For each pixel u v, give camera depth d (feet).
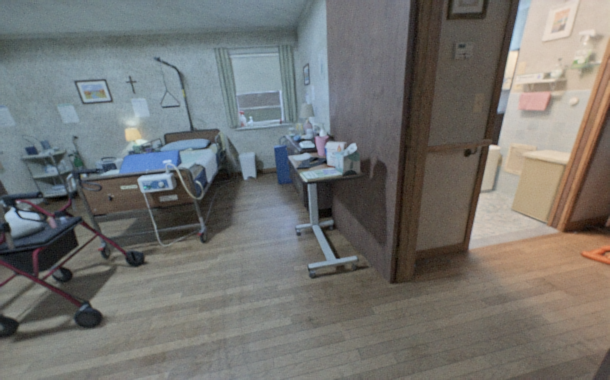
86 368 4.077
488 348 3.892
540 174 7.109
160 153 7.719
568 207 6.485
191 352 4.206
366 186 5.524
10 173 10.636
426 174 5.295
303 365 3.858
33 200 11.512
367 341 4.155
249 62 12.715
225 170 14.394
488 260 5.857
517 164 8.917
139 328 4.757
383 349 4.004
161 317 4.971
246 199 10.847
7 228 4.124
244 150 14.199
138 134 12.511
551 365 3.591
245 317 4.815
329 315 4.711
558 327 4.136
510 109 8.676
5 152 10.546
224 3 9.111
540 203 7.211
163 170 6.748
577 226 6.774
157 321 4.884
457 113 4.929
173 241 7.834
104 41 11.293
